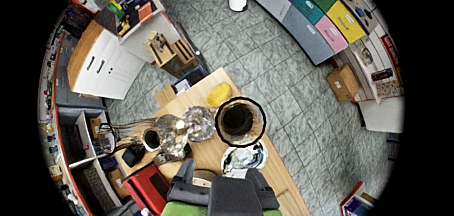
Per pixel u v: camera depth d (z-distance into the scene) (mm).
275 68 1248
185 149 298
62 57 714
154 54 913
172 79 1341
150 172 296
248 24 1328
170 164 340
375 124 770
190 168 115
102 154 1068
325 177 1052
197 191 77
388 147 869
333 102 1140
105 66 885
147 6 780
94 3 1456
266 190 92
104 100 1436
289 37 1267
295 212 272
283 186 302
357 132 1048
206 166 331
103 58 814
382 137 935
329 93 1156
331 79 1081
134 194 223
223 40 1333
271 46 1276
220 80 351
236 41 1317
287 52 1252
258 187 101
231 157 317
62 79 695
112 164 1109
